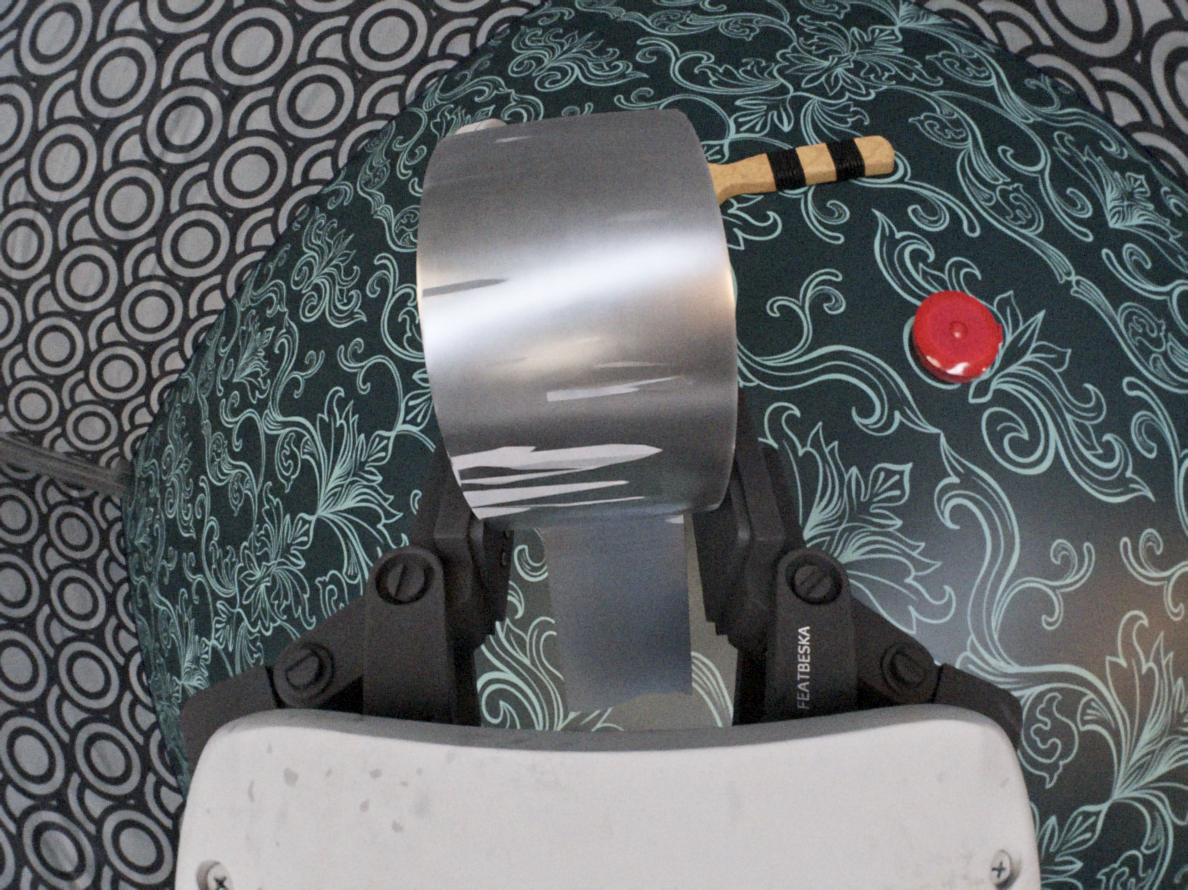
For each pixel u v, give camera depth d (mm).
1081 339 219
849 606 73
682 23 403
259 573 418
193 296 535
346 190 526
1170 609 161
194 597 460
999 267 249
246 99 406
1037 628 199
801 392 282
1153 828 119
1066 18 184
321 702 66
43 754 271
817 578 79
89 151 313
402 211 465
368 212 490
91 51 234
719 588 93
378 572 77
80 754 320
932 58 296
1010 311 242
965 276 257
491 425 68
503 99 460
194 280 521
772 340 296
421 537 89
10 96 187
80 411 505
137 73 295
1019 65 263
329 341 453
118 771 353
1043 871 150
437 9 450
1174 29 97
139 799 353
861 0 336
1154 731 145
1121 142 216
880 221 286
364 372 420
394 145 514
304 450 428
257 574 419
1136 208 208
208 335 585
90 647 426
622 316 63
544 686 294
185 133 386
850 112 312
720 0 396
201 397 547
